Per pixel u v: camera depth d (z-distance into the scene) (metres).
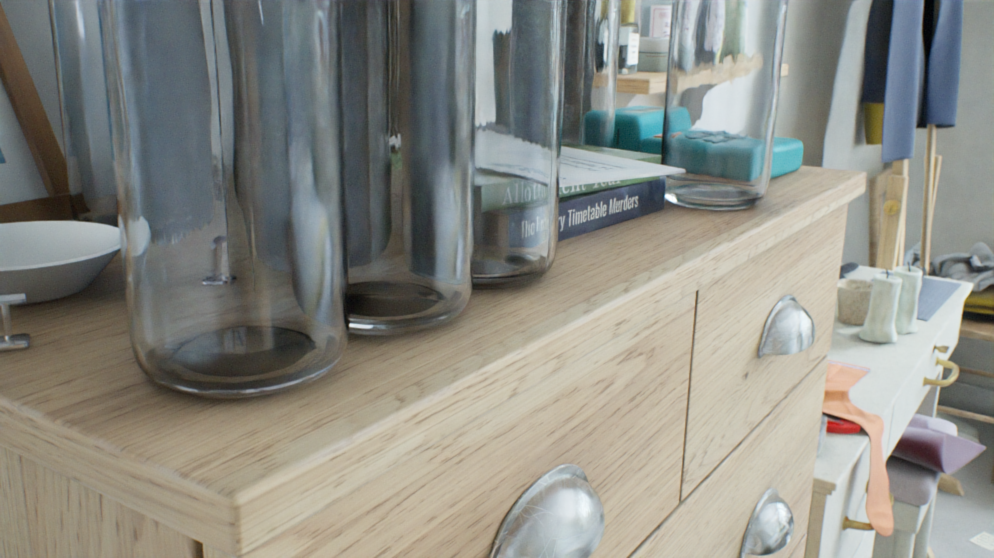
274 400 0.349
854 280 1.729
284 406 0.344
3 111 0.604
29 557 0.379
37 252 0.511
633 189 0.669
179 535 0.313
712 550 0.737
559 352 0.436
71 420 0.329
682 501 0.664
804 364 0.883
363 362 0.389
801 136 2.325
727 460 0.730
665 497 0.626
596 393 0.506
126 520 0.330
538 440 0.459
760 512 0.822
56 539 0.362
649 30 1.401
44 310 0.448
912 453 1.779
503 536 0.442
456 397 0.369
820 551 1.154
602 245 0.597
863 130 2.865
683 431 0.633
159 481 0.298
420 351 0.403
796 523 0.970
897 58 2.077
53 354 0.391
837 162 2.667
